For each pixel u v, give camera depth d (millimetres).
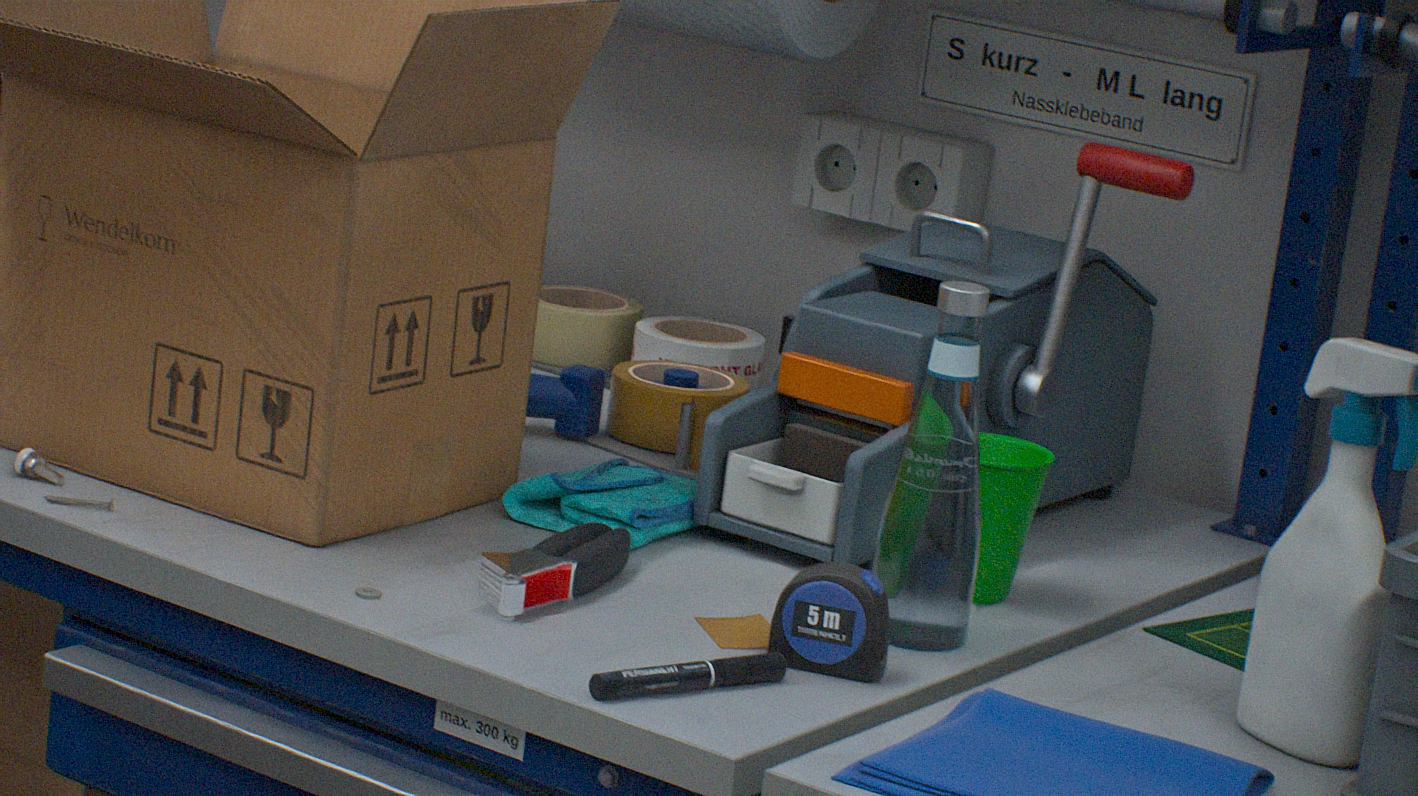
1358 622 2023
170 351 2282
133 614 2237
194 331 2268
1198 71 2618
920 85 2763
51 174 2318
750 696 2051
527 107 2300
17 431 2371
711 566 2312
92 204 2302
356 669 2094
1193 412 2664
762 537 2338
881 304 2423
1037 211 2721
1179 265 2654
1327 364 2041
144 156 2270
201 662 2219
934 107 2763
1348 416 2024
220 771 2199
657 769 1970
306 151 2193
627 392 2588
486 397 2361
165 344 2284
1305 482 2575
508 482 2411
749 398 2382
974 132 2744
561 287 2887
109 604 2249
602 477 2422
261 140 2212
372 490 2272
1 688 2685
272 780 2173
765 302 2883
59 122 2308
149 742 2233
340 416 2222
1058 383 2422
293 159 2200
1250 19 2344
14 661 2669
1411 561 1890
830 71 2815
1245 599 2392
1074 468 2555
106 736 2256
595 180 2969
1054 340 2407
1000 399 2401
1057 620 2286
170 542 2213
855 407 2361
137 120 2269
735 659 2063
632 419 2587
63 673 2223
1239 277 2626
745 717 2012
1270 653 2069
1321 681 2038
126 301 2298
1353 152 2501
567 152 2982
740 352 2745
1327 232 2498
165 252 2273
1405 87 2447
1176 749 1998
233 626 2186
